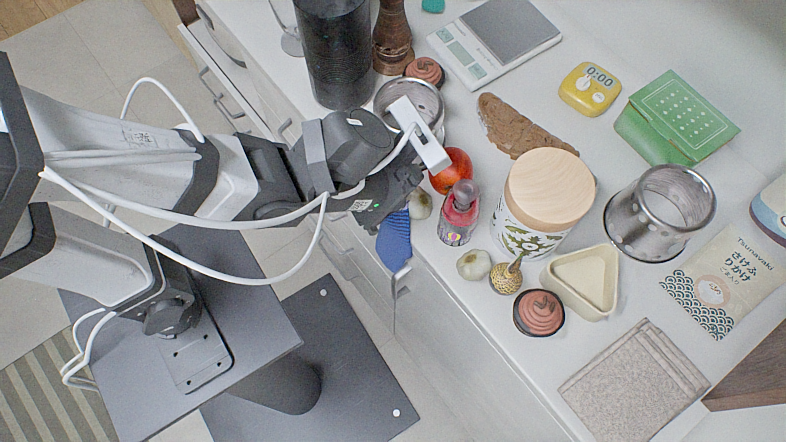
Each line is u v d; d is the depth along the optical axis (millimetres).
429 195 749
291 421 1489
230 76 1346
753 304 702
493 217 728
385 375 1537
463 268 696
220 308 682
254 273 700
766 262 727
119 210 1758
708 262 723
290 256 1694
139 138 381
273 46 881
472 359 867
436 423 1498
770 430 672
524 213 613
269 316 677
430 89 756
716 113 738
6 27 2059
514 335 694
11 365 1561
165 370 652
